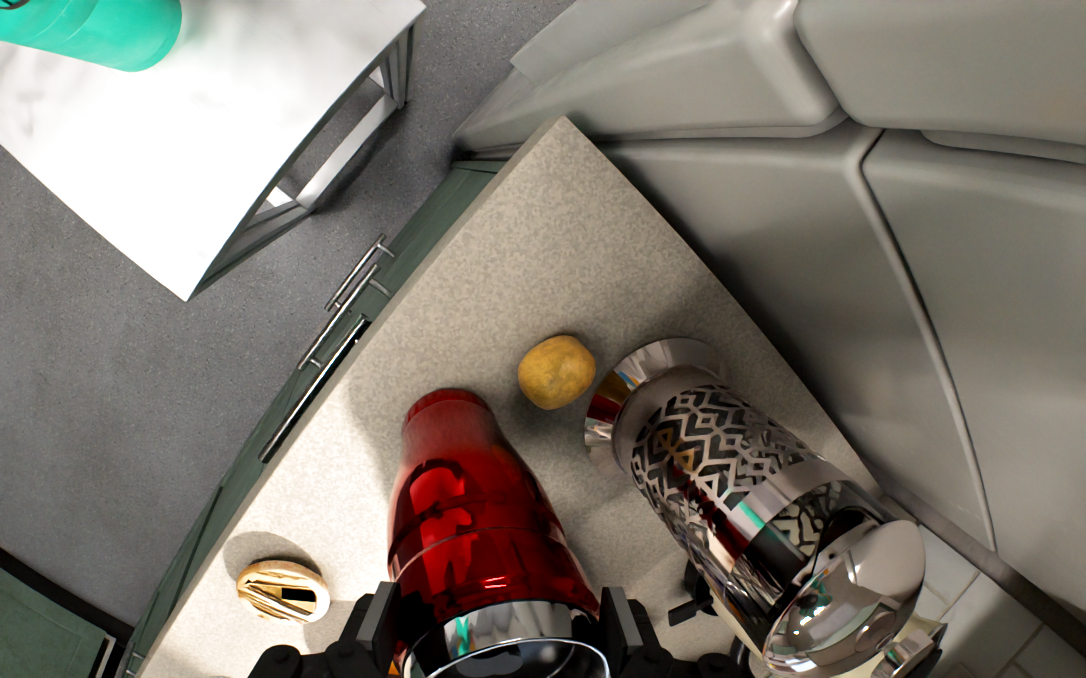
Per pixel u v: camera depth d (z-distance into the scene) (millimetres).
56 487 1070
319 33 377
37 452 1022
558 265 319
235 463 1043
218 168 391
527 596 158
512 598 156
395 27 394
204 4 335
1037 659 293
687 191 309
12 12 148
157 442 1133
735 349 383
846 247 206
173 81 351
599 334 344
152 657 337
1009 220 107
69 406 1022
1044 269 106
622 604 157
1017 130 84
